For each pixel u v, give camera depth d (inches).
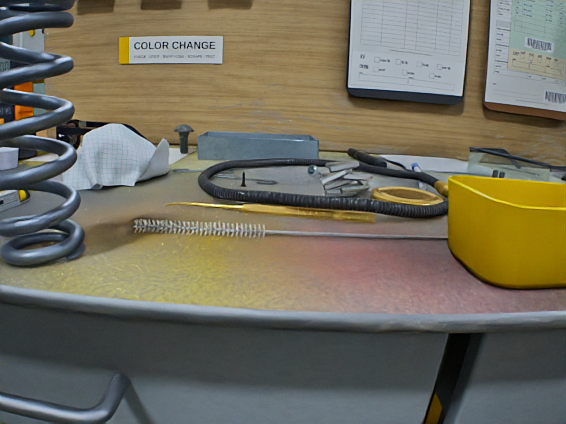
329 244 9.97
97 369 8.44
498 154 19.10
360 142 28.44
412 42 25.73
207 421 8.82
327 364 8.26
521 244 7.06
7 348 8.38
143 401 8.68
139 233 9.94
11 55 7.28
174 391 8.56
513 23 25.04
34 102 7.92
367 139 28.37
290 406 8.63
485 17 25.52
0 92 7.12
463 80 26.42
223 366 8.31
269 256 9.02
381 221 12.16
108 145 14.42
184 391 8.55
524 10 24.71
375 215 12.80
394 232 11.15
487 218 7.43
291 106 27.76
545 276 7.37
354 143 28.47
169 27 26.17
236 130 28.30
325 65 26.89
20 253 7.33
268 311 6.74
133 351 8.25
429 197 13.89
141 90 27.48
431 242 10.44
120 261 8.18
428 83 26.52
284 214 12.08
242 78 27.22
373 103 27.61
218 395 8.56
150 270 7.86
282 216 12.16
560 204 9.81
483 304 7.05
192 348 8.18
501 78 26.27
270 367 8.29
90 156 13.79
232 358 8.24
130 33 26.27
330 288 7.59
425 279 8.12
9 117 19.45
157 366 8.35
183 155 23.44
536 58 25.69
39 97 7.96
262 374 8.35
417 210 12.08
